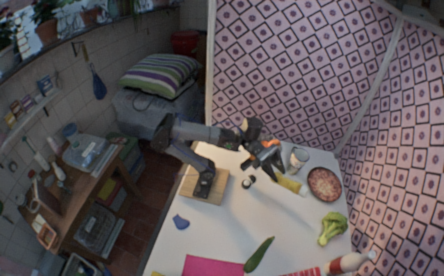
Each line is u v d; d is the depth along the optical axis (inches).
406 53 16.36
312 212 30.13
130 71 55.49
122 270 43.95
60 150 39.82
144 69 55.08
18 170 27.06
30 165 31.55
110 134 65.67
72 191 33.27
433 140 11.47
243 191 33.39
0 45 14.18
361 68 25.80
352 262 16.28
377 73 24.88
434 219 8.40
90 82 50.95
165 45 94.10
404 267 9.96
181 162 79.64
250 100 38.41
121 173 49.92
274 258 24.18
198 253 24.59
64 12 131.19
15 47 79.67
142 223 57.78
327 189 33.43
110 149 44.01
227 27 28.61
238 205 31.22
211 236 26.83
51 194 28.36
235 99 39.22
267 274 22.26
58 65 35.51
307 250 24.79
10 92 21.70
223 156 39.42
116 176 70.97
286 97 35.52
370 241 19.63
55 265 30.38
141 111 61.58
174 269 22.31
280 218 29.45
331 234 24.09
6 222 20.15
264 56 30.83
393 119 21.05
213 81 37.38
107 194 49.50
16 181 26.15
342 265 17.62
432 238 7.52
